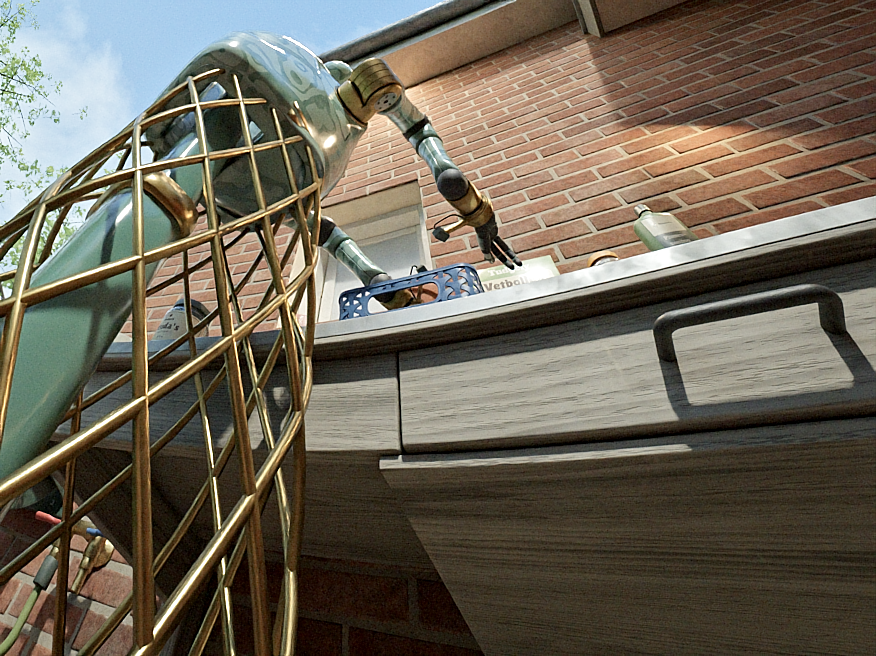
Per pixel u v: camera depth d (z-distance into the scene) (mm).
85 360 249
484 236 693
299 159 604
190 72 625
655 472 220
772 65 1038
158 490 623
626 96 1302
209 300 1448
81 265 295
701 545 224
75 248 309
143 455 173
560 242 945
